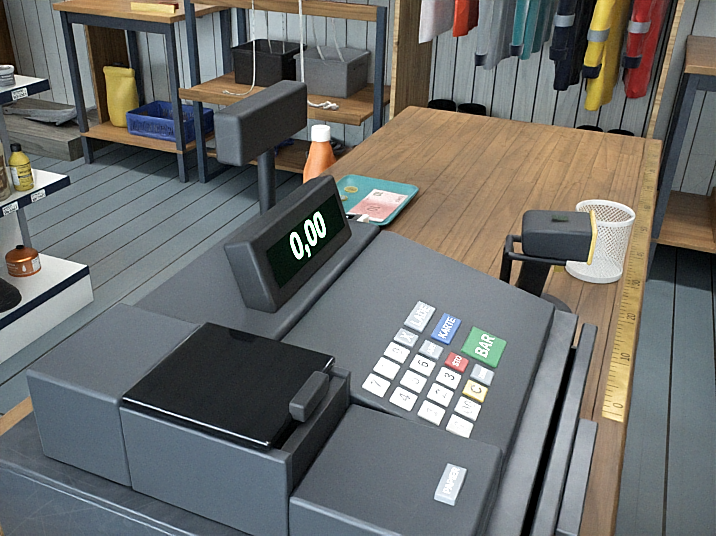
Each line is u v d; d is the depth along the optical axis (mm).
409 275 705
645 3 2390
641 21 2425
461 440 511
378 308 647
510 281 1030
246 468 463
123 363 524
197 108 3537
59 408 517
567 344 709
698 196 3213
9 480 560
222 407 515
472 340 639
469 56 3390
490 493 475
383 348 602
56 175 2454
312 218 670
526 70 3314
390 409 544
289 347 574
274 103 690
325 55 3560
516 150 1537
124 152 4112
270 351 550
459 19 2740
